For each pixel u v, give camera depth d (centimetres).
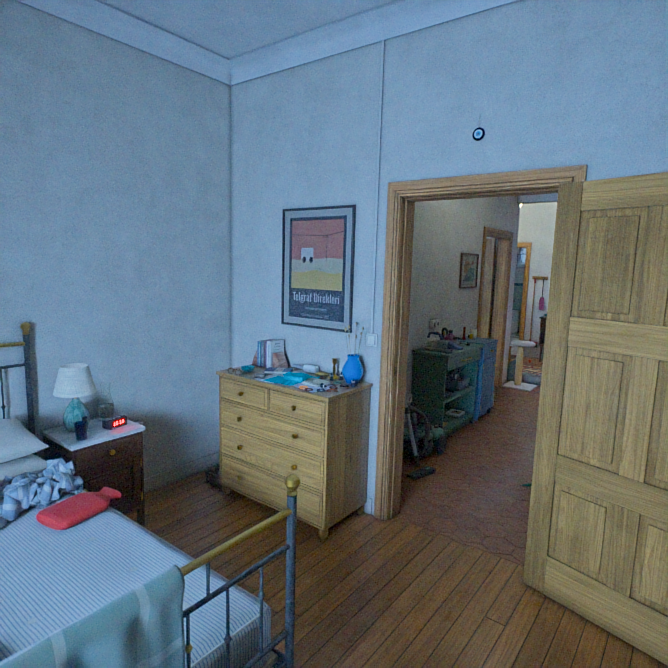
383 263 301.9
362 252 310.5
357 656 207.6
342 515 305.1
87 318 300.8
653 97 211.5
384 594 247.2
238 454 332.2
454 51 262.3
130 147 310.9
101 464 279.0
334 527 308.6
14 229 264.1
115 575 171.4
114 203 306.5
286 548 155.3
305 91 325.8
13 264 265.6
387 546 289.4
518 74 243.9
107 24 288.4
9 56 253.8
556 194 635.2
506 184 250.9
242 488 333.0
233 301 389.6
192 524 307.6
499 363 680.0
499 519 324.1
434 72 270.2
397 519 320.5
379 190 298.6
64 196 282.6
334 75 310.5
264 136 352.2
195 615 153.2
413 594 247.7
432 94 272.2
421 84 275.5
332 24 294.3
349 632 221.0
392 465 317.3
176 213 342.6
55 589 162.9
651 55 210.5
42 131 269.8
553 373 237.7
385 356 305.0
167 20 296.8
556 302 234.2
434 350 460.6
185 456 371.5
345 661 204.8
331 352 333.7
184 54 329.9
